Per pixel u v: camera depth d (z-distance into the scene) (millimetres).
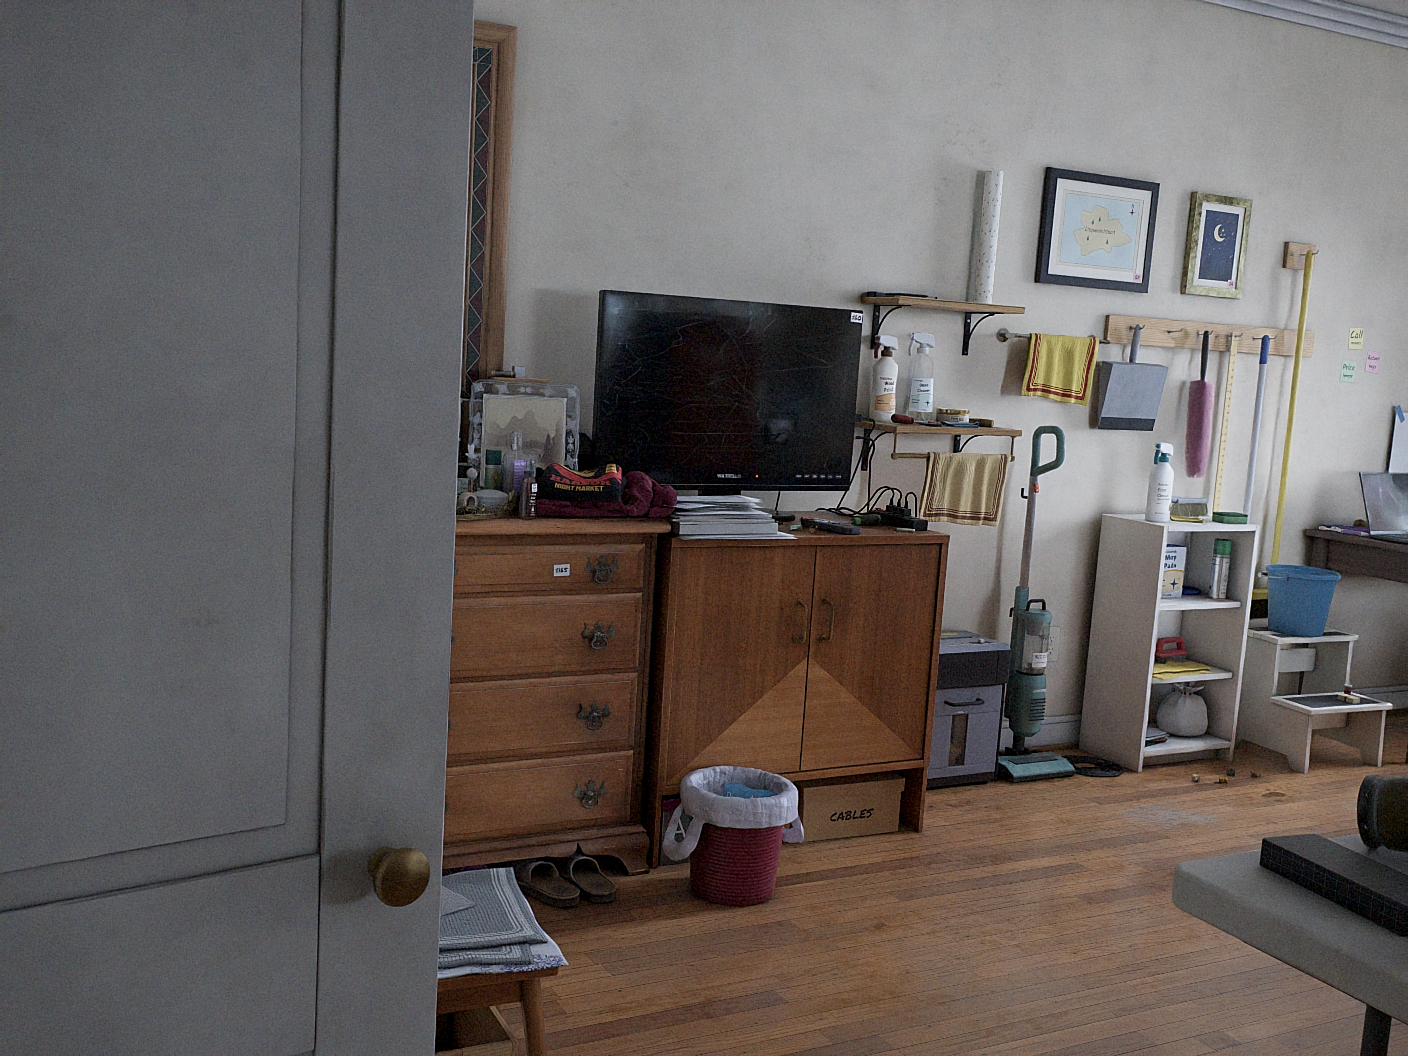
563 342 3642
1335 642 4853
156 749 792
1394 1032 2780
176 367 768
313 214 806
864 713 3613
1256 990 2927
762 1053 2532
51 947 772
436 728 901
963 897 3325
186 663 795
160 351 762
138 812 791
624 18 3587
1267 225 4782
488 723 3120
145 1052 814
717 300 3578
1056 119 4290
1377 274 5080
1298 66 4736
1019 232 4289
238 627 811
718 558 3337
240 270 782
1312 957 1361
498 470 3242
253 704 824
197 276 768
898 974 2890
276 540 817
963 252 4201
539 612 3137
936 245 4151
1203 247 4631
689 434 3597
